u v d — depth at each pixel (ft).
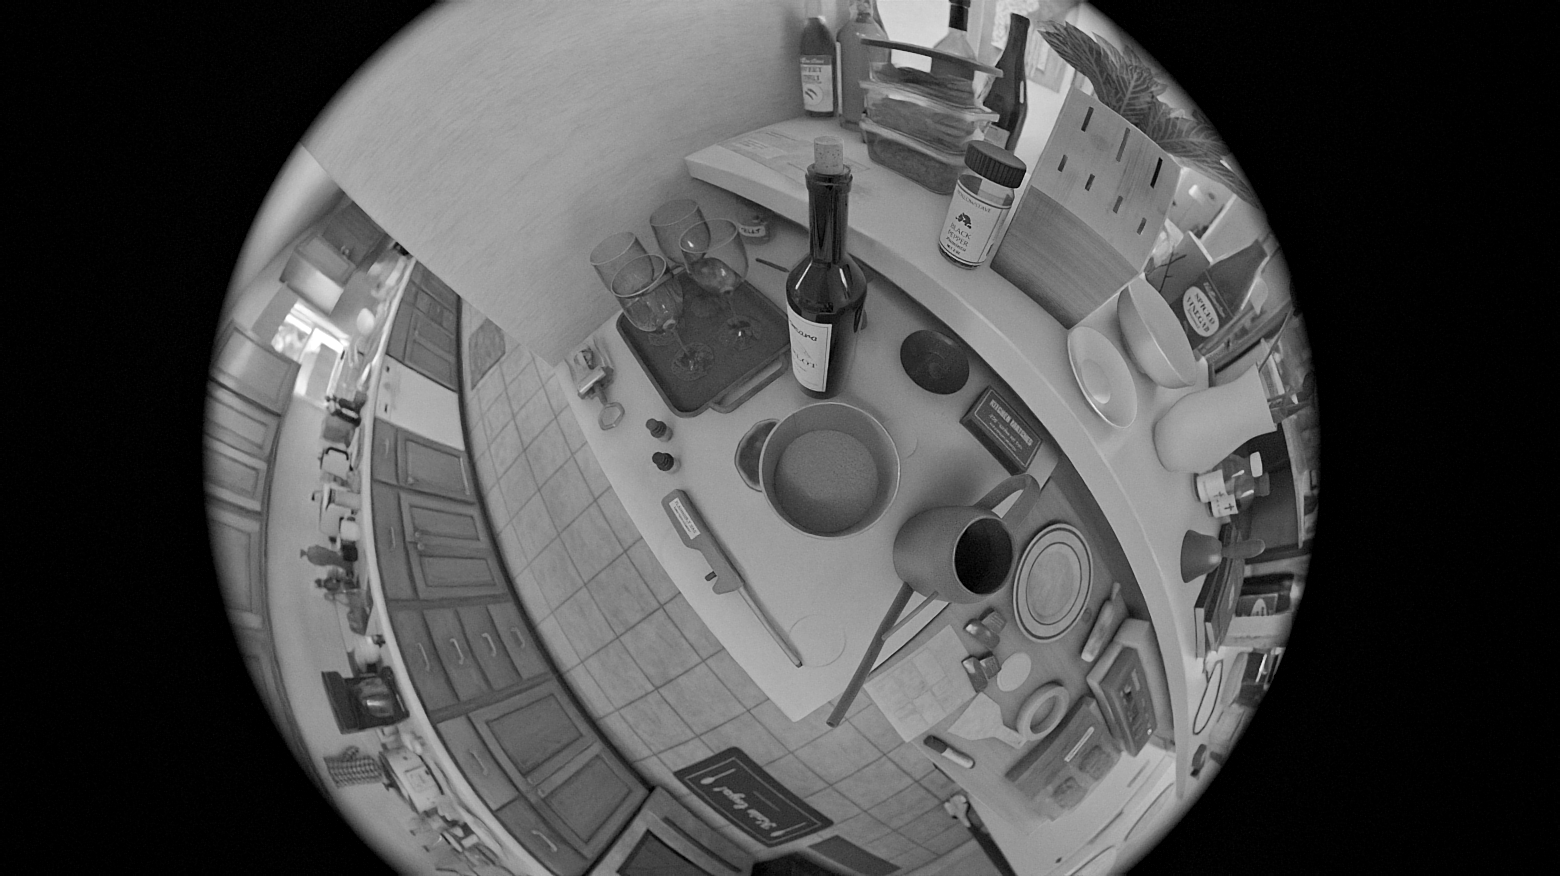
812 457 1.300
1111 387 0.544
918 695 1.070
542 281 1.230
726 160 1.056
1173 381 0.382
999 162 0.365
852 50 0.577
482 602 3.361
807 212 0.924
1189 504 0.390
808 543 1.240
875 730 3.185
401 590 2.021
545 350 1.563
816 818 2.712
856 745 3.148
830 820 2.678
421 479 3.390
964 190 0.504
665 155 1.077
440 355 5.340
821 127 1.105
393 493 2.631
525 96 0.423
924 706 1.045
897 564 1.084
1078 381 0.529
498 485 5.081
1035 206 0.385
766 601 1.199
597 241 1.273
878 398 1.360
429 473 3.637
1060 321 0.627
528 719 2.496
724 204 1.555
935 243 0.764
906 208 0.824
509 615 3.657
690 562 1.281
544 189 0.857
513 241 0.951
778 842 2.567
